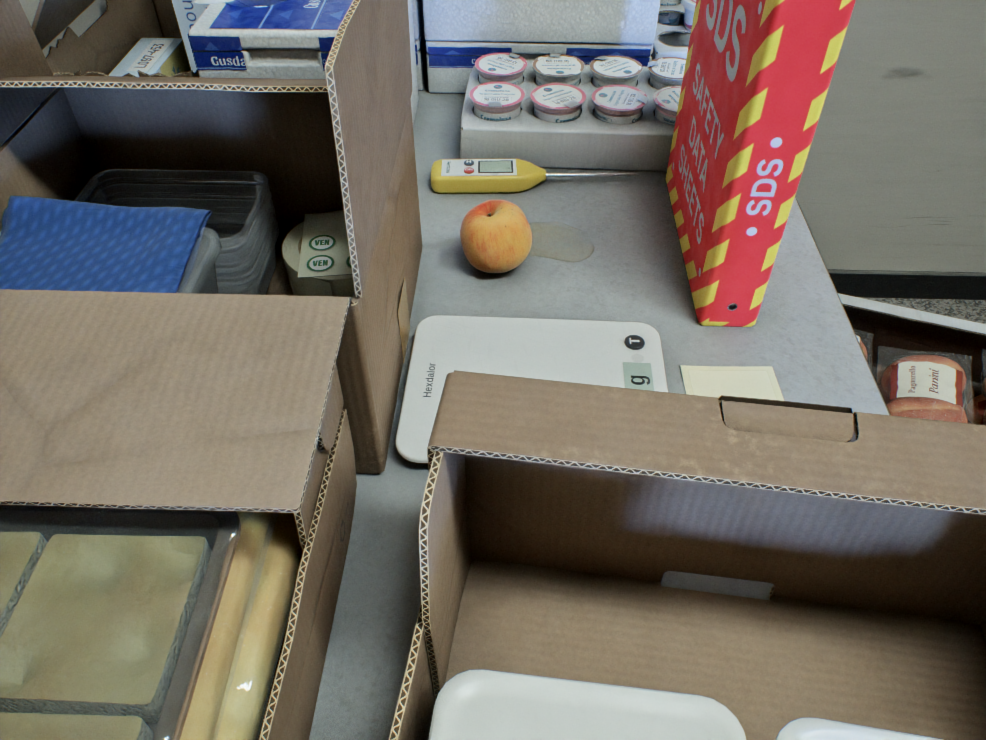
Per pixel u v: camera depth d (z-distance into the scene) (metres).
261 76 0.733
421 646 0.415
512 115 0.920
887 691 0.486
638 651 0.505
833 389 0.675
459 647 0.507
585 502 0.484
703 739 0.387
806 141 0.597
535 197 0.891
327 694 0.490
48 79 0.608
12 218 0.589
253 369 0.445
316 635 0.480
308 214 0.770
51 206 0.593
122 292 0.492
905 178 1.695
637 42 1.015
